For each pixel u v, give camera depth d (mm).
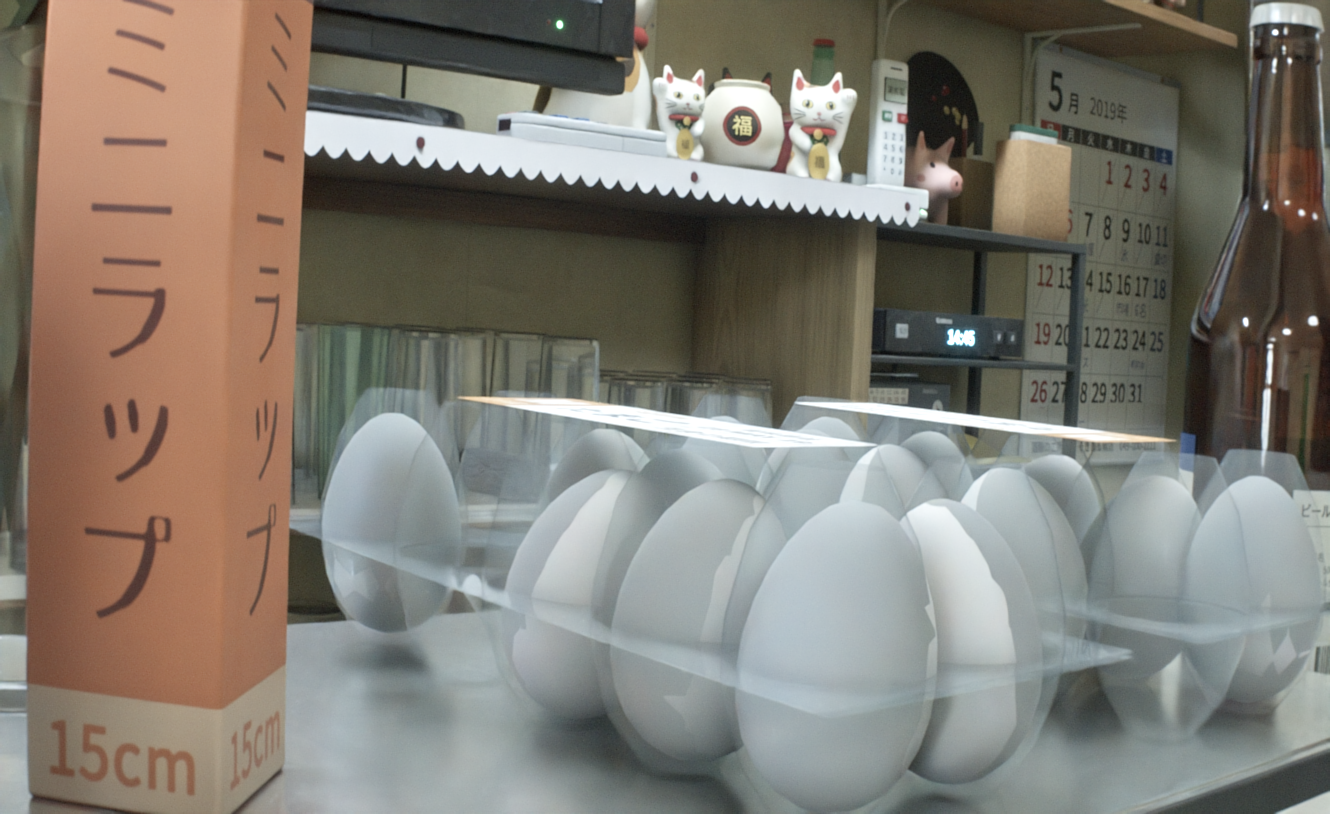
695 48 1989
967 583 334
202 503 292
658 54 1952
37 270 294
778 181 1606
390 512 450
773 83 2075
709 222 1986
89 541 294
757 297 1910
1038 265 2437
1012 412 2423
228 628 297
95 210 292
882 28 2191
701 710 344
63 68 292
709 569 343
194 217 291
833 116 1701
